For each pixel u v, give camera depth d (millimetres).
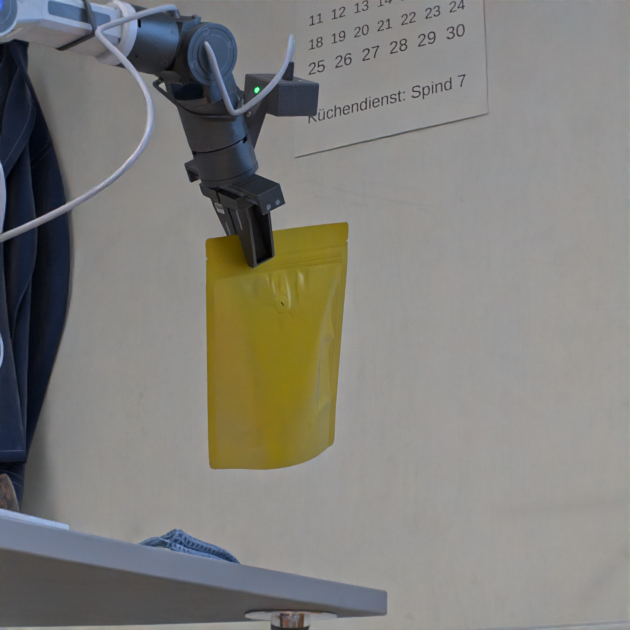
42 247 2323
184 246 2203
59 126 2411
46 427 2263
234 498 2043
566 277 1857
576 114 1905
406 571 1874
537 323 1863
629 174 1844
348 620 1901
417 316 1959
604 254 1836
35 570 1152
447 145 2000
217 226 2178
